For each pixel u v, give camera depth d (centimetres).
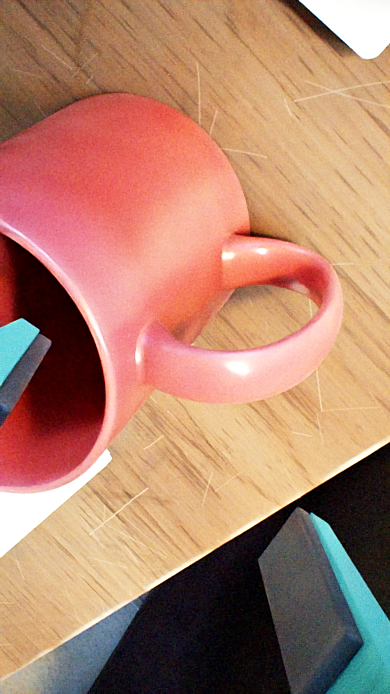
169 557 37.9
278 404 32.3
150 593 91.5
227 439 33.9
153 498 36.7
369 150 26.9
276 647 85.2
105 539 38.9
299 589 10.0
